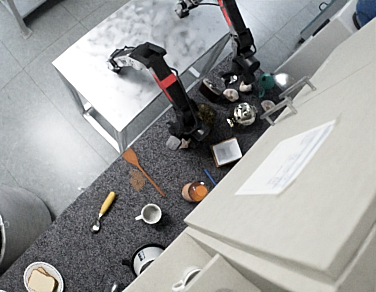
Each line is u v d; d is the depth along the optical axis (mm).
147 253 1117
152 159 1305
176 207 1286
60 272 1146
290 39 2620
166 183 1297
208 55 2435
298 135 538
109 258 1197
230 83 1419
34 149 2065
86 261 1176
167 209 1278
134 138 2212
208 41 1421
